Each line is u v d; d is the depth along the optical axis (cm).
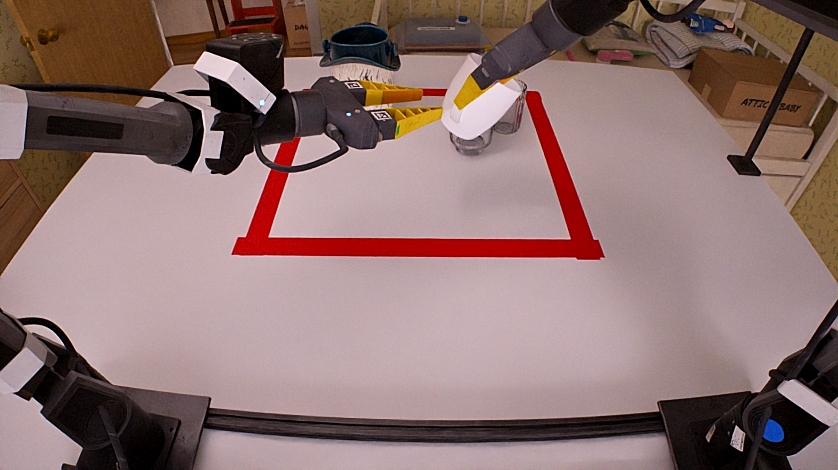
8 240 97.3
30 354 26.1
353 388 51.2
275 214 72.5
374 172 80.4
